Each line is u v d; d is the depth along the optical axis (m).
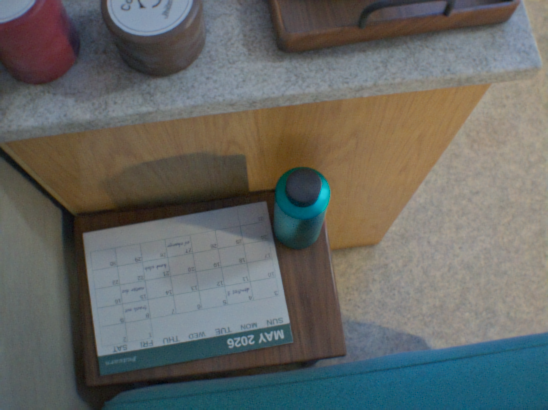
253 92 0.689
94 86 0.691
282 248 1.001
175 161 0.864
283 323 0.966
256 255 0.993
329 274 0.990
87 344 0.962
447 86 0.718
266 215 1.010
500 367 0.915
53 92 0.690
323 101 0.742
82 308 0.977
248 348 0.956
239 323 0.966
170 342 0.959
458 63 0.698
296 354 0.959
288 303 0.979
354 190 1.104
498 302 1.536
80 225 1.011
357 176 1.031
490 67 0.697
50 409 0.840
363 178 1.045
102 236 1.001
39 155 0.782
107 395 1.156
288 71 0.695
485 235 1.580
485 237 1.578
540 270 1.556
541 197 1.605
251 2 0.718
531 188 1.612
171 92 0.689
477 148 1.640
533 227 1.585
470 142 1.644
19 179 0.844
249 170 0.938
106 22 0.629
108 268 0.988
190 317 0.968
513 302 1.536
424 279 1.552
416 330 1.519
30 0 0.586
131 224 1.011
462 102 0.794
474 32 0.708
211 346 0.957
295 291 0.984
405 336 1.516
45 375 0.842
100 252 0.995
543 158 1.633
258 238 1.000
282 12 0.703
